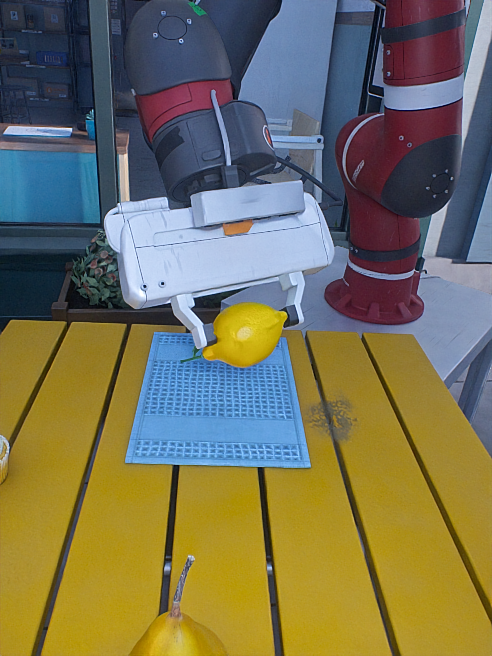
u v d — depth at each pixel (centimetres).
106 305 161.4
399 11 68.2
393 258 104.4
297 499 51.9
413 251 105.5
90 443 56.7
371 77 105.1
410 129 75.0
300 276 50.4
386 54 73.0
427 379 71.7
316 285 121.5
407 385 70.1
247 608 41.9
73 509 49.3
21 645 38.3
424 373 72.9
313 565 45.6
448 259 196.4
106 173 168.0
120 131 197.5
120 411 61.6
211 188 50.9
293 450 57.4
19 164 173.2
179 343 74.7
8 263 174.6
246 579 44.1
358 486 53.9
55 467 53.4
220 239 47.7
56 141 175.2
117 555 45.2
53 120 618.8
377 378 71.1
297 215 50.8
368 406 65.6
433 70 70.2
